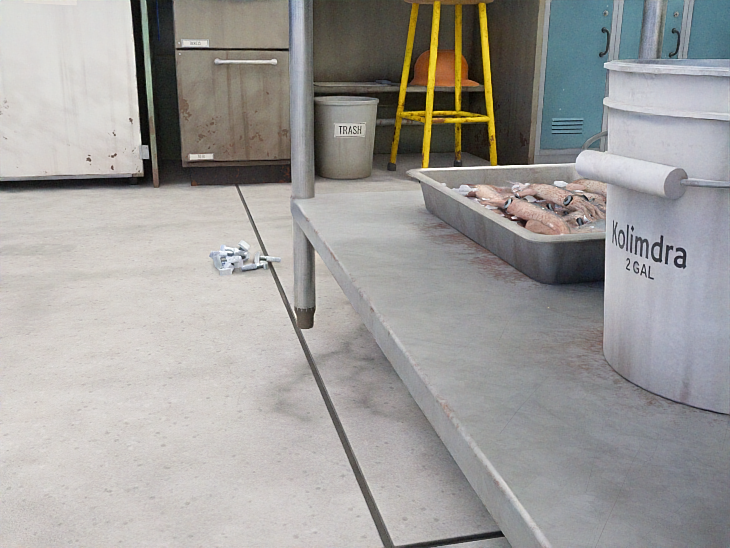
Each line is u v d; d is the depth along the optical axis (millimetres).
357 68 3188
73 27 2366
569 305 780
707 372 551
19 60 2357
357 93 3237
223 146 2536
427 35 3216
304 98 1229
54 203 2320
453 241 1019
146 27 2423
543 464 490
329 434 995
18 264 1708
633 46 2981
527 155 2823
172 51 3021
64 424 1013
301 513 830
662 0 1322
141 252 1811
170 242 1900
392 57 3208
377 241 1015
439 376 615
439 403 576
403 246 992
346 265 908
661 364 574
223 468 914
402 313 753
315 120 2726
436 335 699
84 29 2374
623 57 2985
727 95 489
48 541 780
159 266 1704
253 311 1433
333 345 1280
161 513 828
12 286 1560
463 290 823
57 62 2383
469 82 3106
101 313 1415
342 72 3178
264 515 826
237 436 987
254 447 962
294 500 853
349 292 872
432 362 641
